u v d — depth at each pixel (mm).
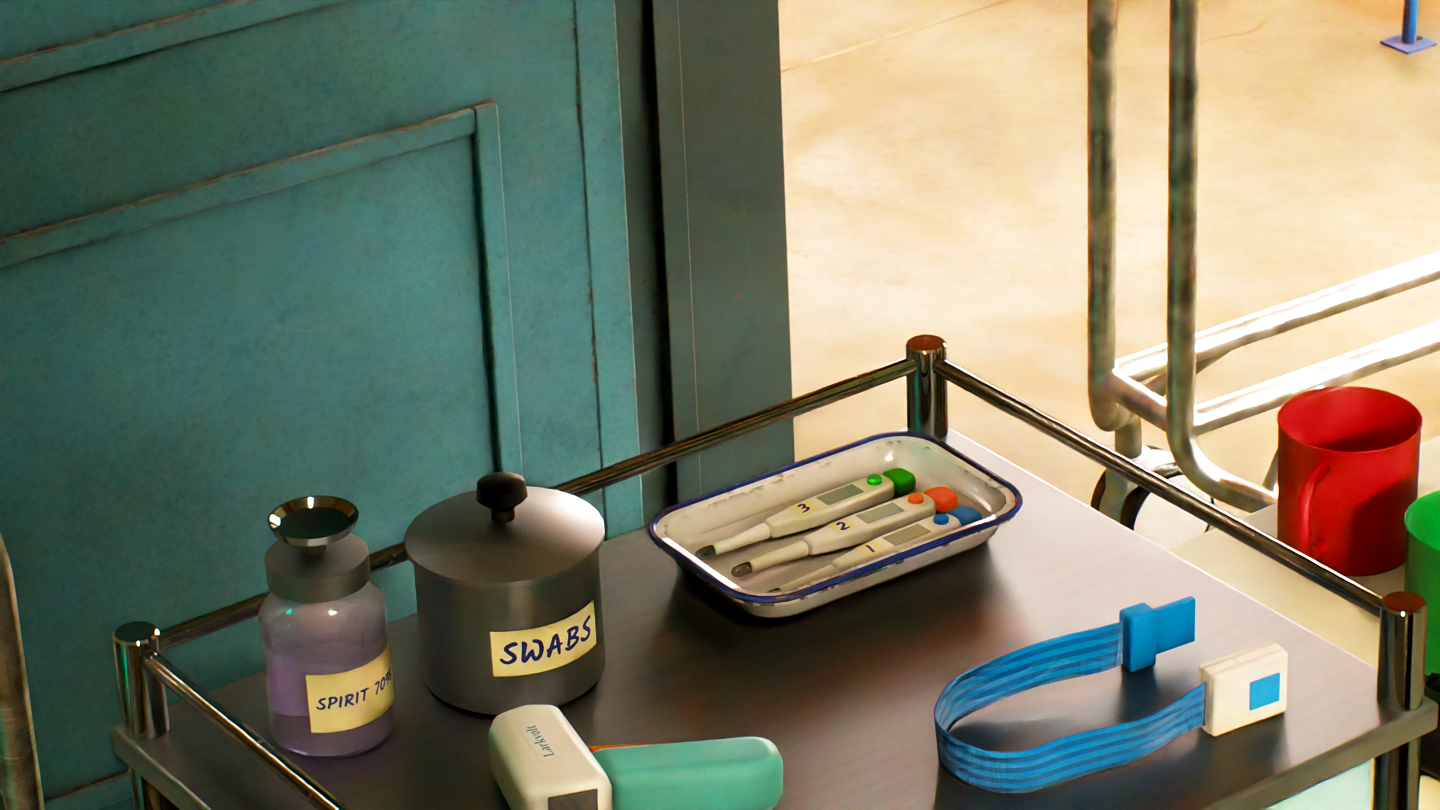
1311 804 1993
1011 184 4683
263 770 1984
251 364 3315
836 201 4660
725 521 2169
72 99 3138
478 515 2022
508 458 3483
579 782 1898
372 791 1963
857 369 4276
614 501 3572
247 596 3396
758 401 3692
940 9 5176
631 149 3505
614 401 3532
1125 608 2026
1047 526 2171
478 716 2021
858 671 2045
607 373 3517
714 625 2092
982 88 4940
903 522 2162
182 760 1995
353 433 3395
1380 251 4483
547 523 2014
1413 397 4168
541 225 3424
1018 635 2070
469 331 3423
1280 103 4862
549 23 3355
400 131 3304
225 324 3288
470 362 3435
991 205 4633
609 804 1906
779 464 3734
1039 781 1936
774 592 2096
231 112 3220
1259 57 4992
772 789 1922
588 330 3491
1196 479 3569
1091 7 3482
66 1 3105
